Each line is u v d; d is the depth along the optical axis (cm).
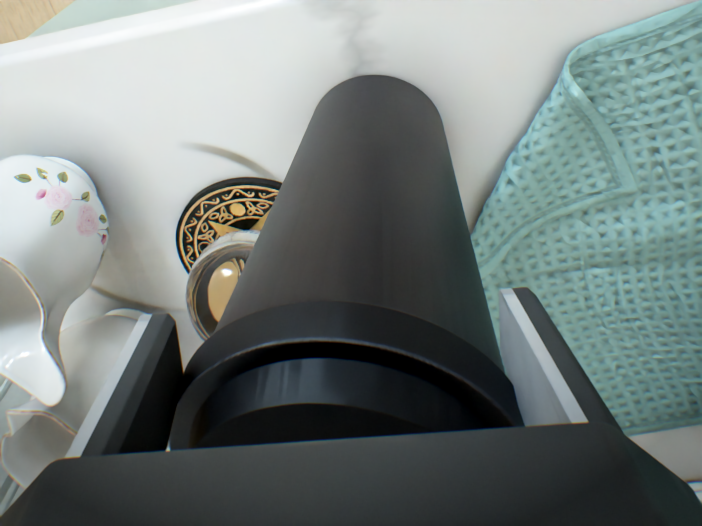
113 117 33.0
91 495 9.8
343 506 9.3
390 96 27.6
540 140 29.0
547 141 29.0
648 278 32.7
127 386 13.8
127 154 33.8
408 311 16.0
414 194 21.1
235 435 14.8
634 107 28.9
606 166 30.1
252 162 32.9
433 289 17.1
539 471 9.5
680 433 37.0
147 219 35.5
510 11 27.9
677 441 37.3
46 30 43.6
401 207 20.1
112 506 9.6
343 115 26.3
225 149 32.9
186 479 9.9
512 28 28.2
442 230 20.1
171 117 32.5
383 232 18.7
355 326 14.9
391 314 15.3
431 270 17.8
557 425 10.3
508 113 30.0
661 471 10.2
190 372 16.4
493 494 9.3
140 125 33.0
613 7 27.3
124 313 38.3
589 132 29.2
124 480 10.0
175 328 16.7
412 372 14.7
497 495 9.2
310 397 14.2
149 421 14.1
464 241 20.9
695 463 37.8
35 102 33.2
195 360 16.5
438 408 14.4
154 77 31.7
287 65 30.4
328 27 29.3
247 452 10.3
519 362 15.2
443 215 21.0
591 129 29.1
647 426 36.9
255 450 10.3
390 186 21.1
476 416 15.0
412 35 29.0
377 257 17.6
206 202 33.9
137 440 13.2
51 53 31.9
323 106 28.7
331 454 10.1
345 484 9.6
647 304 33.4
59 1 126.8
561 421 12.3
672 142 29.3
